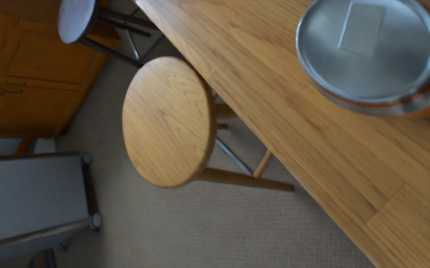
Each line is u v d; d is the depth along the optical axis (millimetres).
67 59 1830
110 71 2006
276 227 1030
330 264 898
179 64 724
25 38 1613
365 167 208
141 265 1394
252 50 297
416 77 116
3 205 1414
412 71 117
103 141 1855
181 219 1308
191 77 686
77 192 1683
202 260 1188
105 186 1728
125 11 2072
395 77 121
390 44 125
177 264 1262
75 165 1788
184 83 697
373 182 202
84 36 1135
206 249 1189
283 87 264
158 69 773
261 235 1058
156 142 711
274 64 276
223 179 777
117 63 1973
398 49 123
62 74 1869
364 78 128
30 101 1848
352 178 211
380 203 197
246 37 306
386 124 206
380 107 126
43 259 1965
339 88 135
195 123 644
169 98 720
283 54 273
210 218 1213
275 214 1044
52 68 1806
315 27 149
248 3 315
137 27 1923
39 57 1720
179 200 1342
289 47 270
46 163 1684
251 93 285
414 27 121
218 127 1200
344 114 225
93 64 1942
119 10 2130
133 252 1449
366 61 129
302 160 237
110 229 1604
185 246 1259
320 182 224
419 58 117
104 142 1846
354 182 210
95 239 1666
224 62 317
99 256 1608
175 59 739
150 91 774
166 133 697
